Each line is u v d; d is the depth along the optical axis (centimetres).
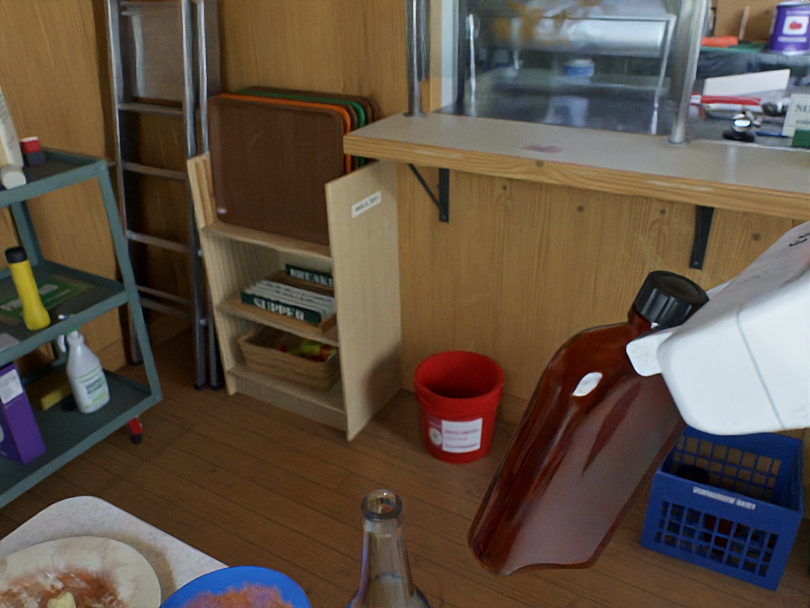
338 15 179.5
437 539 168.1
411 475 188.5
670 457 180.1
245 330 223.1
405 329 215.0
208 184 193.5
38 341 161.7
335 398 204.5
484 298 194.4
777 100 164.3
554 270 179.1
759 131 149.1
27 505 181.9
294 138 177.0
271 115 178.4
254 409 217.1
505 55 611.0
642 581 155.7
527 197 174.1
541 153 141.3
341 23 180.0
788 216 117.6
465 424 184.1
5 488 167.2
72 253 215.6
